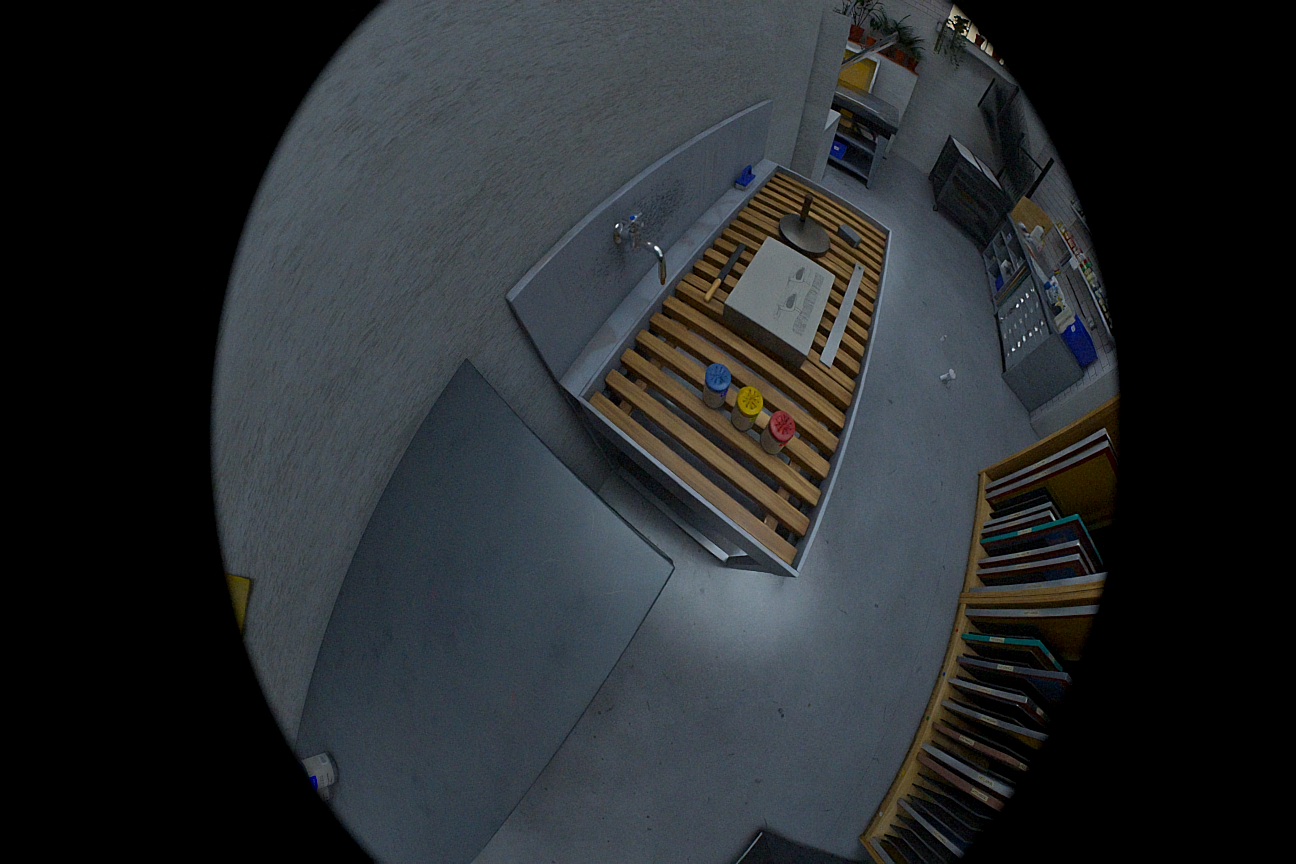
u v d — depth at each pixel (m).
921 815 0.643
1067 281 1.068
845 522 1.476
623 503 1.580
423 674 0.309
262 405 0.153
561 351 0.749
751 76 0.780
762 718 1.162
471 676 0.317
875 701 1.106
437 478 0.423
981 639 0.903
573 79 0.365
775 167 1.206
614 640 0.341
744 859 0.776
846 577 1.373
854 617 1.294
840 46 0.923
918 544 1.381
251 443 0.142
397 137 0.199
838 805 0.903
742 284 0.851
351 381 0.296
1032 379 1.434
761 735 1.129
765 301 0.825
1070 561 0.490
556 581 0.368
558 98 0.371
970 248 2.502
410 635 0.330
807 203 0.950
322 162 0.126
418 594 0.355
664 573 0.369
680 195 0.842
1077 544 0.468
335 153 0.136
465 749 0.273
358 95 0.120
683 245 0.972
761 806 0.972
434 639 0.332
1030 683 0.501
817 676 1.209
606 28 0.330
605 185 0.605
